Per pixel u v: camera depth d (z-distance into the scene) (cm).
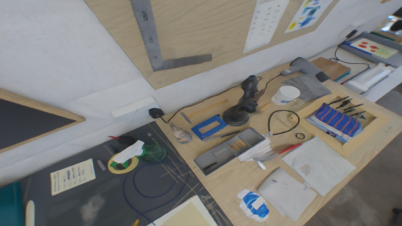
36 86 27.4
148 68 35.5
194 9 28.4
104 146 56.8
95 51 27.4
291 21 50.0
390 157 138.7
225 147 56.7
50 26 21.2
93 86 33.9
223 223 43.3
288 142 58.6
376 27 143.9
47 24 20.9
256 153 55.8
